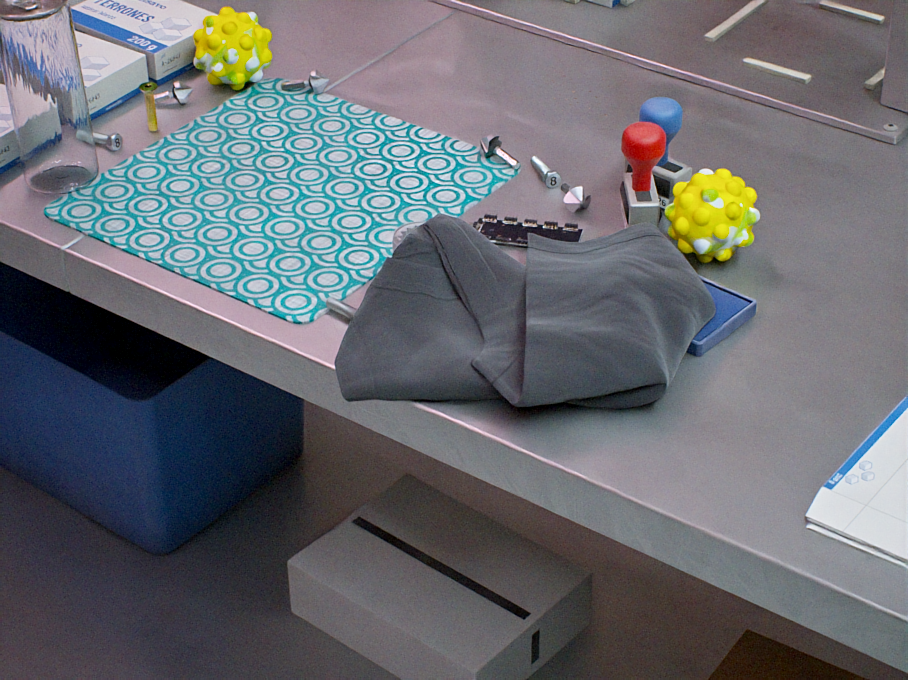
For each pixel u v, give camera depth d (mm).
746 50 1668
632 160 1405
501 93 1627
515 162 1515
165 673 1961
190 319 1382
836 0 1747
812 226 1450
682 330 1290
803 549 1155
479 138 1565
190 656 1980
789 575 1144
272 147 1552
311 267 1408
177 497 2074
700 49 1671
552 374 1238
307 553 2001
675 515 1182
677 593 2049
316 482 2205
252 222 1460
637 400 1258
